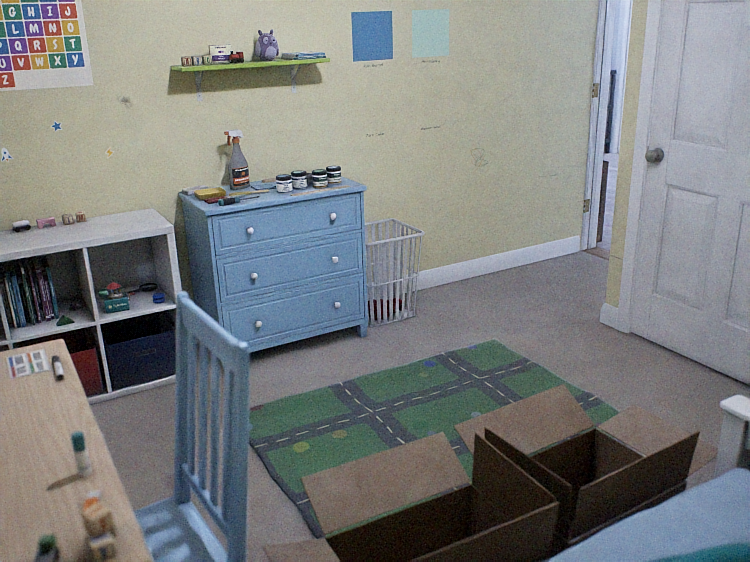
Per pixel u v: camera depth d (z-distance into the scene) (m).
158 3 3.197
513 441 2.192
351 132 3.859
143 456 2.816
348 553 1.921
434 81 4.019
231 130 3.402
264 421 3.019
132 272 3.473
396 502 1.967
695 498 1.723
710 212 3.184
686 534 1.602
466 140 4.247
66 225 3.185
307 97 3.676
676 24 3.136
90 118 3.199
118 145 3.292
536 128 4.483
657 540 1.589
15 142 3.080
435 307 4.124
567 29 4.374
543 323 3.880
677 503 1.707
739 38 2.910
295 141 3.715
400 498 1.977
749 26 2.855
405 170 4.098
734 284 3.153
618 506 1.886
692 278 3.330
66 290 3.344
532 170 4.569
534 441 2.211
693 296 3.345
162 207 3.476
